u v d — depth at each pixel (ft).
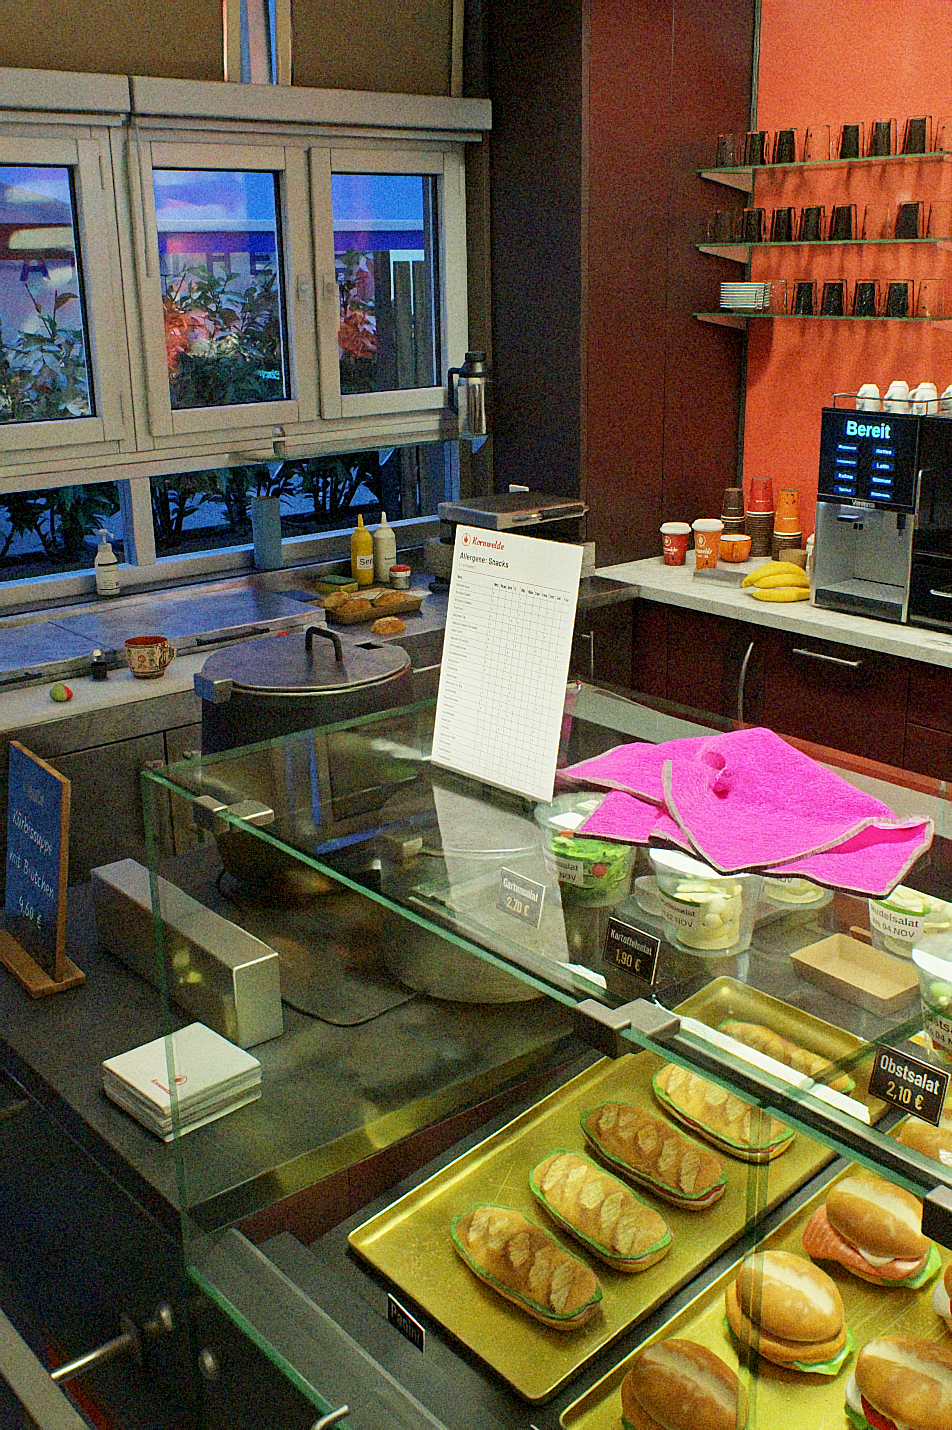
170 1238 4.823
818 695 12.452
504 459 14.859
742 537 14.760
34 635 11.644
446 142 14.088
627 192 13.610
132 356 12.524
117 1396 5.604
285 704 6.411
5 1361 5.041
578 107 13.067
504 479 14.924
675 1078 5.389
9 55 11.228
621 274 13.796
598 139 13.240
